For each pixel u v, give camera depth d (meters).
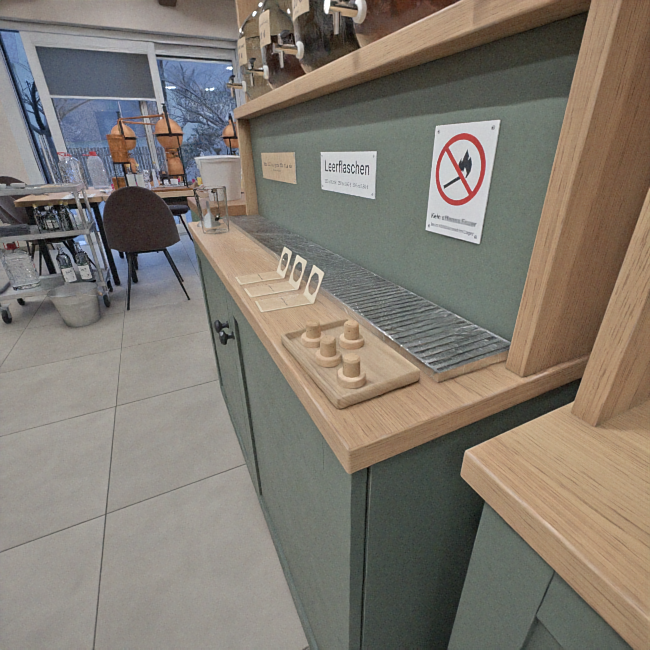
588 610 0.224
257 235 0.984
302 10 0.643
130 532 1.089
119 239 2.512
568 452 0.284
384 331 0.452
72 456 1.369
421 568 0.449
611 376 0.286
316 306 0.559
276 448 0.667
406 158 0.528
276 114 0.961
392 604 0.453
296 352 0.408
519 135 0.366
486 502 0.289
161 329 2.342
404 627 0.499
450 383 0.370
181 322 2.433
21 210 3.066
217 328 0.850
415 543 0.416
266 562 1.001
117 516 1.138
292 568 0.791
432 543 0.435
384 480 0.339
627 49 0.261
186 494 1.206
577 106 0.278
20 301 2.725
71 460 1.351
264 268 0.747
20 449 1.407
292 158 0.917
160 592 0.938
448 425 0.340
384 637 0.482
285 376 0.430
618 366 0.281
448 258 0.492
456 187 0.451
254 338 0.599
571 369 0.403
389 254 0.618
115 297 2.884
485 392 0.355
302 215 0.940
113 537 1.075
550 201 0.312
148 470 1.301
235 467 1.307
